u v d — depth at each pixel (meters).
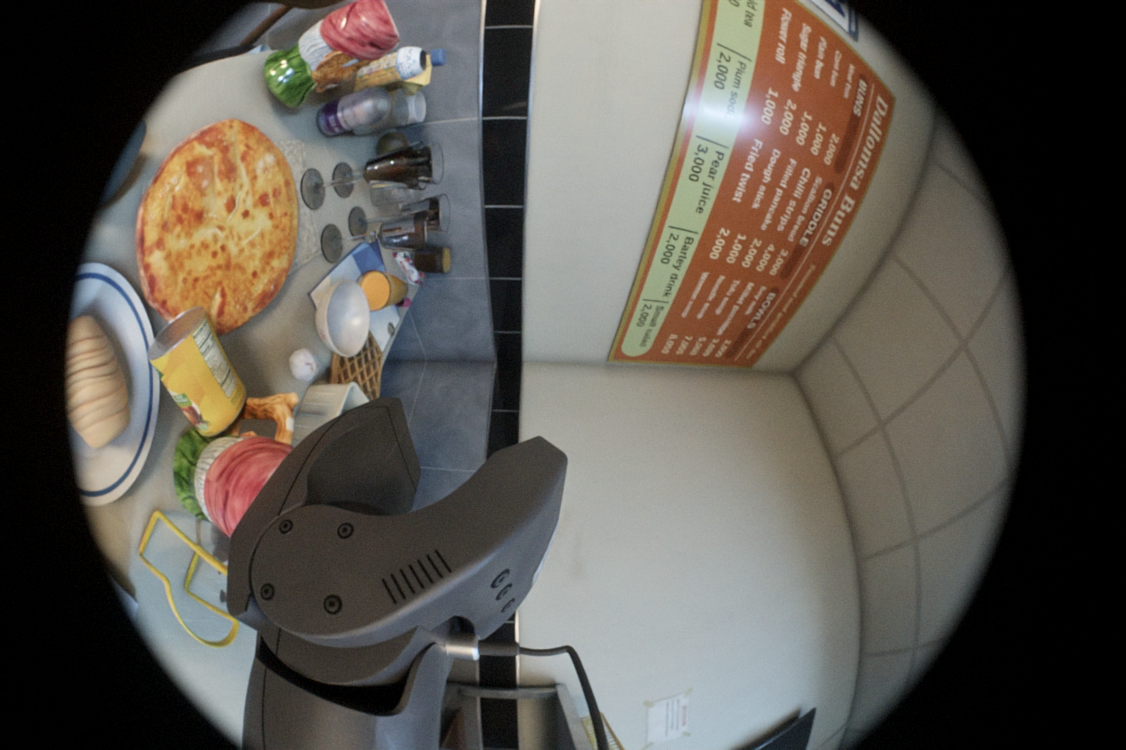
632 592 0.715
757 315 0.994
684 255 0.804
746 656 0.517
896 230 0.484
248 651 0.097
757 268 0.811
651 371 1.273
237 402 0.168
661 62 0.353
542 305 0.998
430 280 0.877
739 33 0.211
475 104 0.455
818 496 0.890
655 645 0.598
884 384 0.698
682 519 0.866
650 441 1.054
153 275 0.065
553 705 0.472
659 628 0.634
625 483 0.946
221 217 0.133
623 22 0.274
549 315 1.037
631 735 0.379
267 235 0.214
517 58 0.365
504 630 0.622
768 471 0.979
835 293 0.851
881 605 0.358
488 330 1.080
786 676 0.404
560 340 1.146
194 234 0.103
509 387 1.153
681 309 0.991
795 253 0.730
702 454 1.027
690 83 0.379
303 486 0.068
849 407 0.917
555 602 0.693
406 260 0.640
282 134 0.176
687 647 0.581
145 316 0.064
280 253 0.246
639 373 1.260
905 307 0.542
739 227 0.696
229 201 0.134
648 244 0.782
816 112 0.309
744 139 0.468
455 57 0.345
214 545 0.130
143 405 0.067
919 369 0.487
